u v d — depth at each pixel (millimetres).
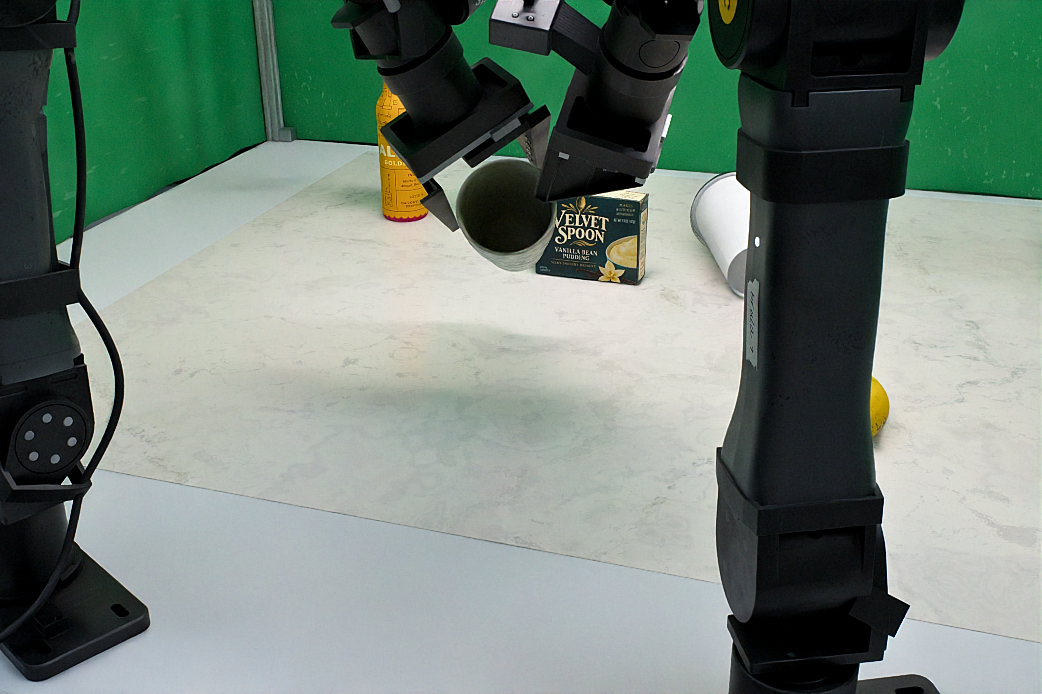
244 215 1424
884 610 562
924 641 693
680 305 1154
